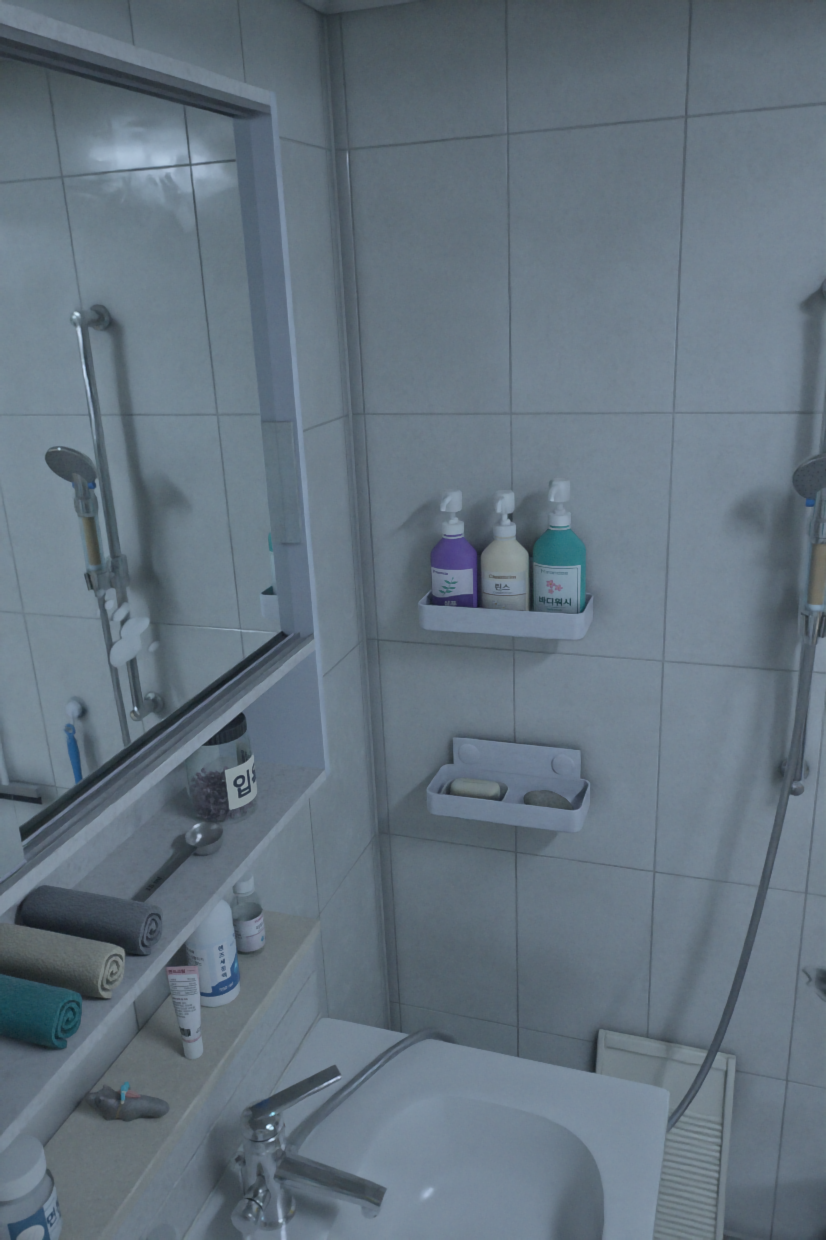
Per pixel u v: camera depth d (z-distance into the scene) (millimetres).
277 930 1363
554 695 1718
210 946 1190
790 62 1308
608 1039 1893
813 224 1360
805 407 1438
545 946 1896
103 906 933
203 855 1086
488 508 1646
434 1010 2040
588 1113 1243
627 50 1364
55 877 1012
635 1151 1186
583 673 1687
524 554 1569
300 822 1594
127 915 919
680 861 1743
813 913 1694
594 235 1455
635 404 1514
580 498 1590
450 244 1526
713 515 1531
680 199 1403
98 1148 1029
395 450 1666
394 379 1626
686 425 1500
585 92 1398
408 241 1545
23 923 971
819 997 1742
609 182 1425
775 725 1607
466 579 1602
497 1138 1278
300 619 1205
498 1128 1275
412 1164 1285
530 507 1622
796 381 1431
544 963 1910
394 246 1555
